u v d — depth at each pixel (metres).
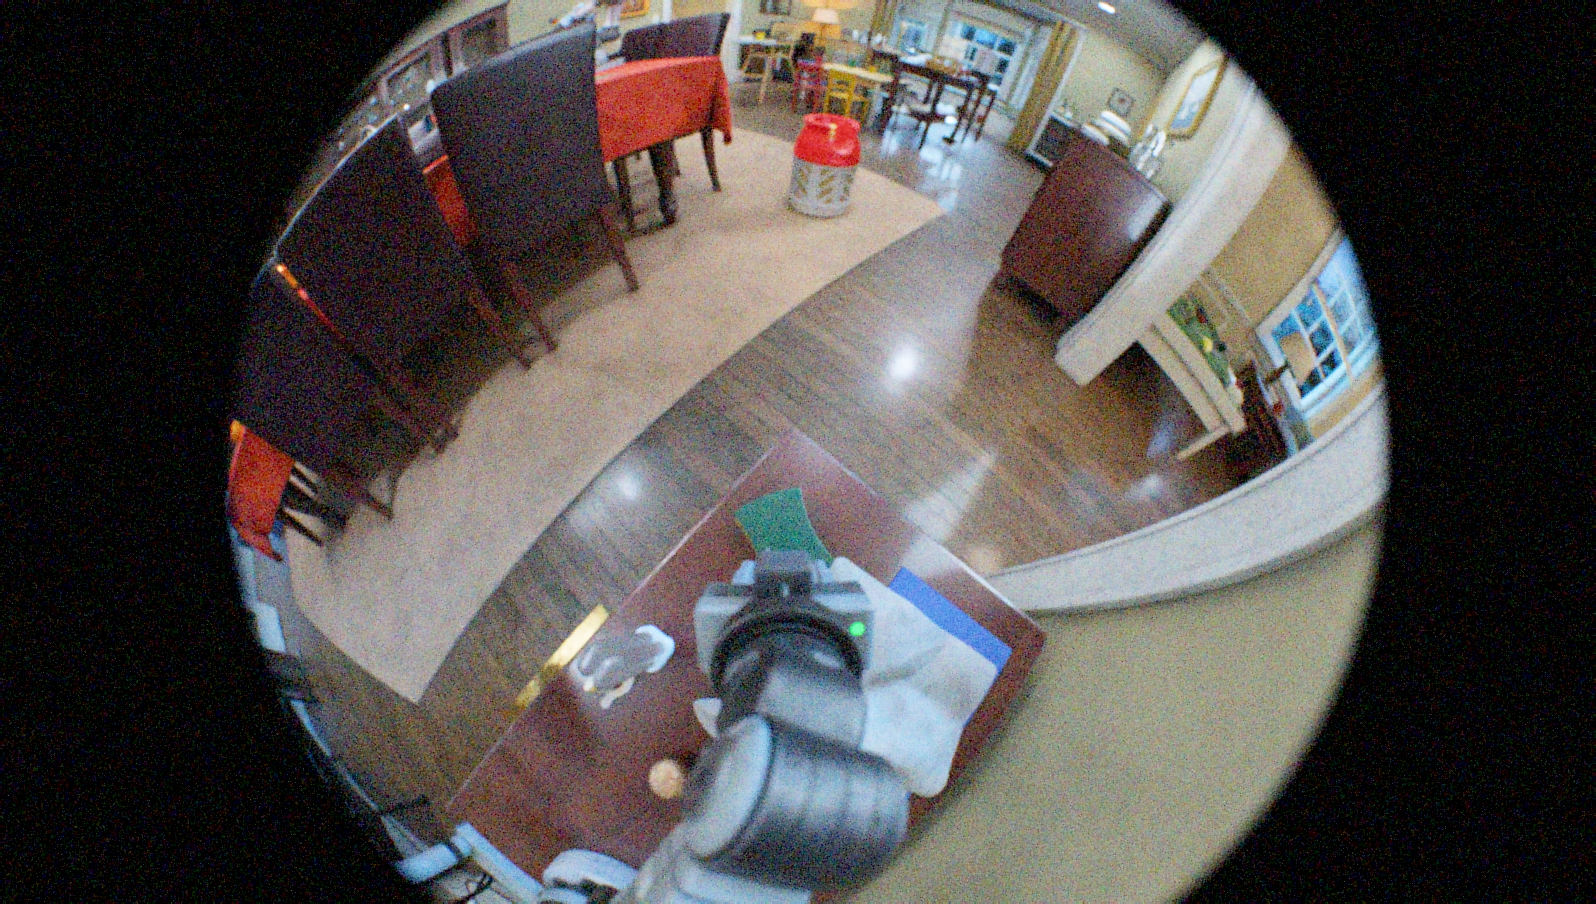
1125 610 0.289
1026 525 0.962
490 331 1.009
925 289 1.317
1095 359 1.112
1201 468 1.236
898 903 0.160
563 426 0.904
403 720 0.394
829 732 0.077
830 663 0.102
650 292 1.139
